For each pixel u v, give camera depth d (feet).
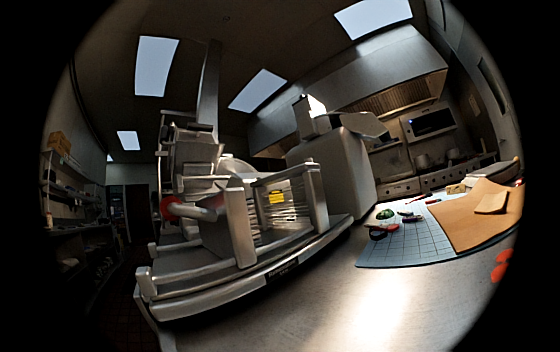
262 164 14.465
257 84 7.182
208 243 0.647
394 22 2.644
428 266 0.294
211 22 2.930
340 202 1.271
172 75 4.694
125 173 10.722
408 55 3.071
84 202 2.639
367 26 3.406
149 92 4.885
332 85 5.838
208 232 0.623
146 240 11.070
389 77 3.970
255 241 0.604
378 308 0.247
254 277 0.424
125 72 2.879
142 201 11.851
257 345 0.205
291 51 5.231
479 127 2.035
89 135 3.544
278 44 4.747
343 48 5.011
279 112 8.312
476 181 0.512
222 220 0.480
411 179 4.385
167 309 0.204
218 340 0.209
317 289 0.450
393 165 7.079
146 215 11.861
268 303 0.407
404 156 6.563
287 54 5.396
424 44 2.282
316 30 4.054
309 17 3.390
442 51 2.199
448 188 0.873
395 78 3.802
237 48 4.564
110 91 3.073
